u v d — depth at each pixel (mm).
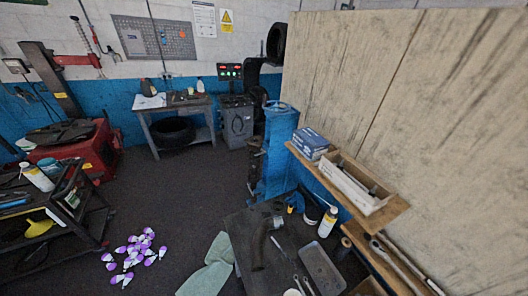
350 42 723
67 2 1836
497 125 429
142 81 2325
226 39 2740
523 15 366
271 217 1021
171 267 1566
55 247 1502
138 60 2366
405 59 567
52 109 2069
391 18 577
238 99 2824
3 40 1774
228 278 1535
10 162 2300
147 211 1987
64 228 1328
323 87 911
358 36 688
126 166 2533
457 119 489
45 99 2145
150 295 1398
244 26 2763
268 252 923
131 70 2387
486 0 2191
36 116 2185
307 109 1066
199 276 1517
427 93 536
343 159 769
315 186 1166
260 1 2684
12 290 1352
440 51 490
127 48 2207
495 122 430
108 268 1479
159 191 2226
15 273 1336
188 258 1636
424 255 646
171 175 2466
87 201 1512
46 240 1540
